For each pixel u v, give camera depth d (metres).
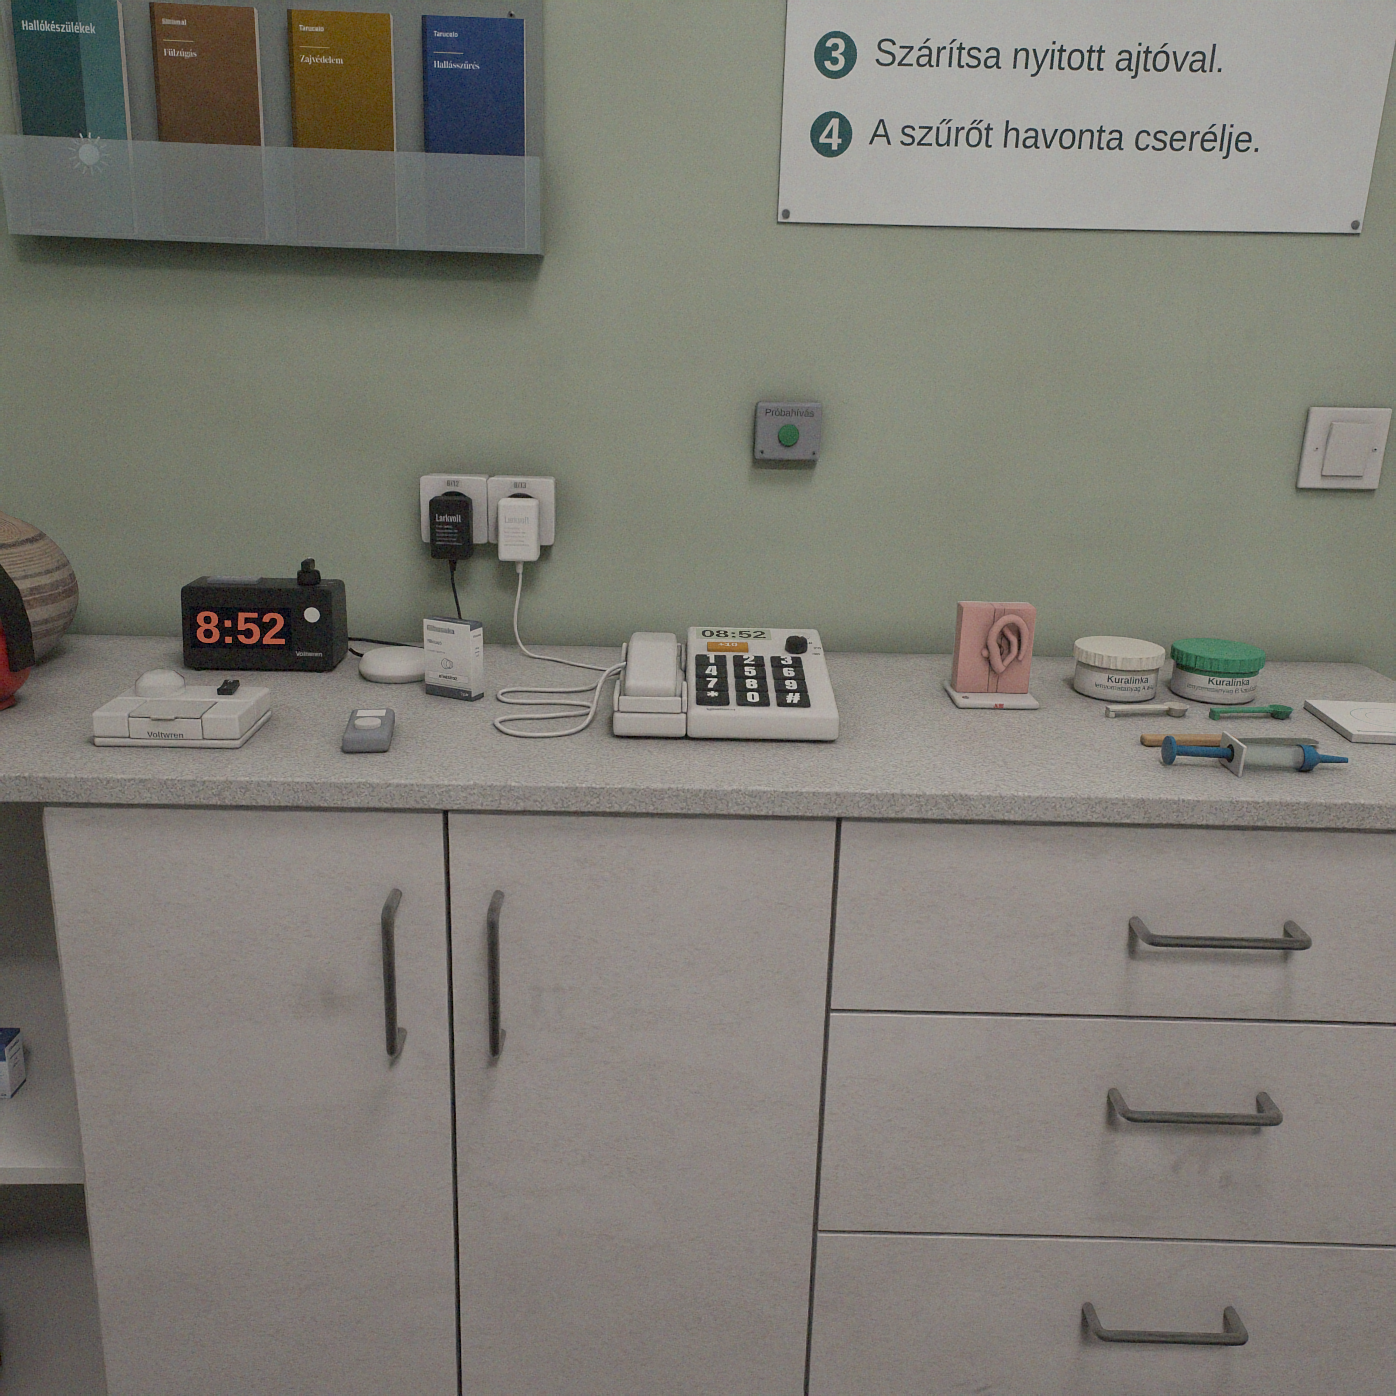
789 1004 1.098
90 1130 1.122
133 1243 1.154
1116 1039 1.110
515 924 1.074
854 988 1.094
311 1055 1.105
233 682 1.149
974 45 1.294
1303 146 1.324
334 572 1.436
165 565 1.432
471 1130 1.128
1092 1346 1.198
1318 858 1.065
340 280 1.351
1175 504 1.427
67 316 1.358
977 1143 1.137
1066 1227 1.162
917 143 1.318
